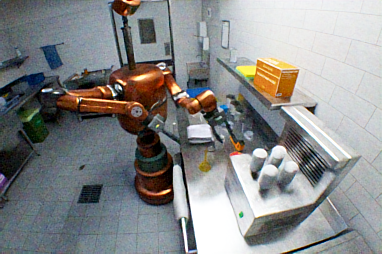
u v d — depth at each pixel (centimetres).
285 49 92.8
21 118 261.8
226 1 166.5
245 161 78.0
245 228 64.5
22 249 126.8
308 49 75.1
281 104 73.4
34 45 273.7
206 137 121.2
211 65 266.2
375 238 44.2
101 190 191.1
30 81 274.0
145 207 173.1
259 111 135.5
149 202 171.5
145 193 167.2
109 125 306.9
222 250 64.8
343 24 53.5
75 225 153.6
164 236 146.6
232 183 79.0
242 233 68.0
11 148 252.0
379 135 45.9
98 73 302.1
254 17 119.9
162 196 165.6
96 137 278.5
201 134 123.3
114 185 197.7
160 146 154.7
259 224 59.6
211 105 78.1
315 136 50.8
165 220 160.3
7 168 198.2
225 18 178.4
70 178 206.1
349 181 58.4
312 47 72.3
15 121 199.4
